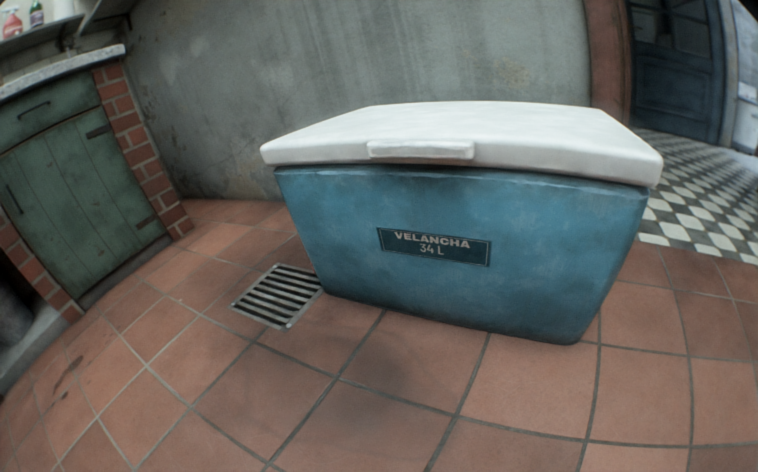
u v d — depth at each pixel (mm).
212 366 505
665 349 344
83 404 409
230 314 631
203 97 917
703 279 428
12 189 432
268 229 959
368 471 311
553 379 377
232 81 813
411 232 406
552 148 244
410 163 338
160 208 936
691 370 287
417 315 541
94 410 399
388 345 502
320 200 442
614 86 392
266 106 841
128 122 726
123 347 569
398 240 428
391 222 411
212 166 1194
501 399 373
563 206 279
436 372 439
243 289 703
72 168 604
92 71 526
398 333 521
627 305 451
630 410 286
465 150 275
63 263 634
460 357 454
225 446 356
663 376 306
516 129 280
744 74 1243
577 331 388
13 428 284
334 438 363
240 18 614
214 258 860
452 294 458
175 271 837
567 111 380
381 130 346
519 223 320
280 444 359
